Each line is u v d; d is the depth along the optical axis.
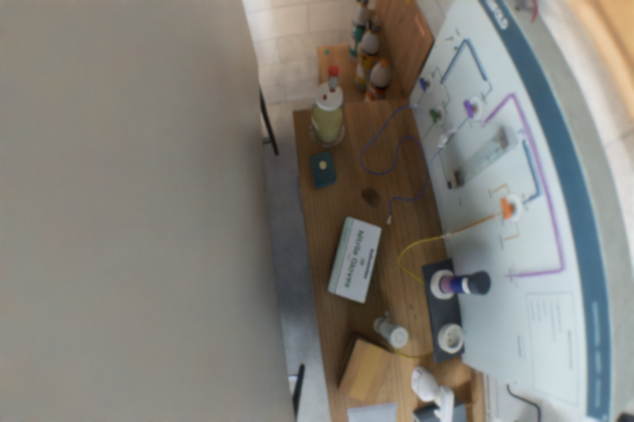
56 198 0.099
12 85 0.064
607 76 0.227
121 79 0.165
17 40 0.061
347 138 0.923
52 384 0.071
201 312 0.277
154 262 0.199
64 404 0.073
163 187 0.232
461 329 0.608
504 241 0.452
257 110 0.934
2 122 0.060
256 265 0.614
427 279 0.672
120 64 0.162
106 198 0.145
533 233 0.367
